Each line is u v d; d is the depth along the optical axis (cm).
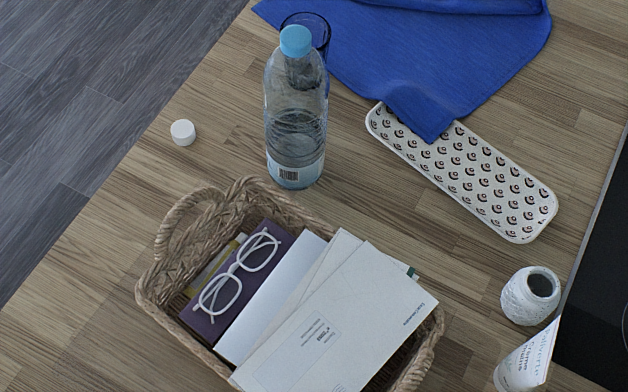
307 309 74.3
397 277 76.5
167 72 214.2
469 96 100.2
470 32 106.3
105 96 209.0
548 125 98.4
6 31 220.7
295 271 77.3
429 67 102.7
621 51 105.7
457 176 93.0
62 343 80.9
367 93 99.3
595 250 88.3
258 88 100.3
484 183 92.6
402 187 92.7
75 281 84.8
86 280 84.9
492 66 103.0
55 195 191.6
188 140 94.3
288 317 74.2
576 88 101.9
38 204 190.1
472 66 102.9
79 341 81.1
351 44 104.5
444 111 96.0
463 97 100.0
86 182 193.9
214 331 77.0
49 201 190.6
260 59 103.0
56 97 208.3
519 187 92.2
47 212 188.9
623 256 88.0
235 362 72.1
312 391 70.0
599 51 105.6
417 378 66.3
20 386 78.3
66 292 84.0
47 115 204.9
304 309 74.3
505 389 77.0
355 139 96.3
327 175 93.3
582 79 102.8
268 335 73.2
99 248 87.0
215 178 92.6
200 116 97.6
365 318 74.0
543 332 71.3
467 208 88.9
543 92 101.3
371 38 105.2
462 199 90.7
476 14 108.2
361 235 88.9
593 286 85.8
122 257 86.5
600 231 89.7
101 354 80.4
